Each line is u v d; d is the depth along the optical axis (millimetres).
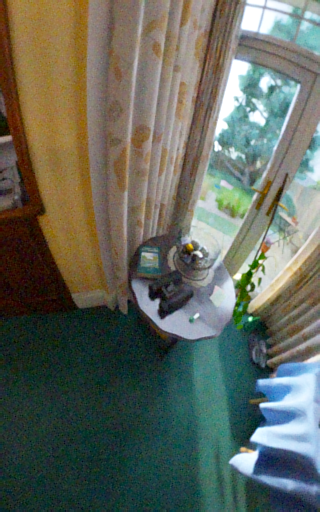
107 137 364
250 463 309
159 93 372
